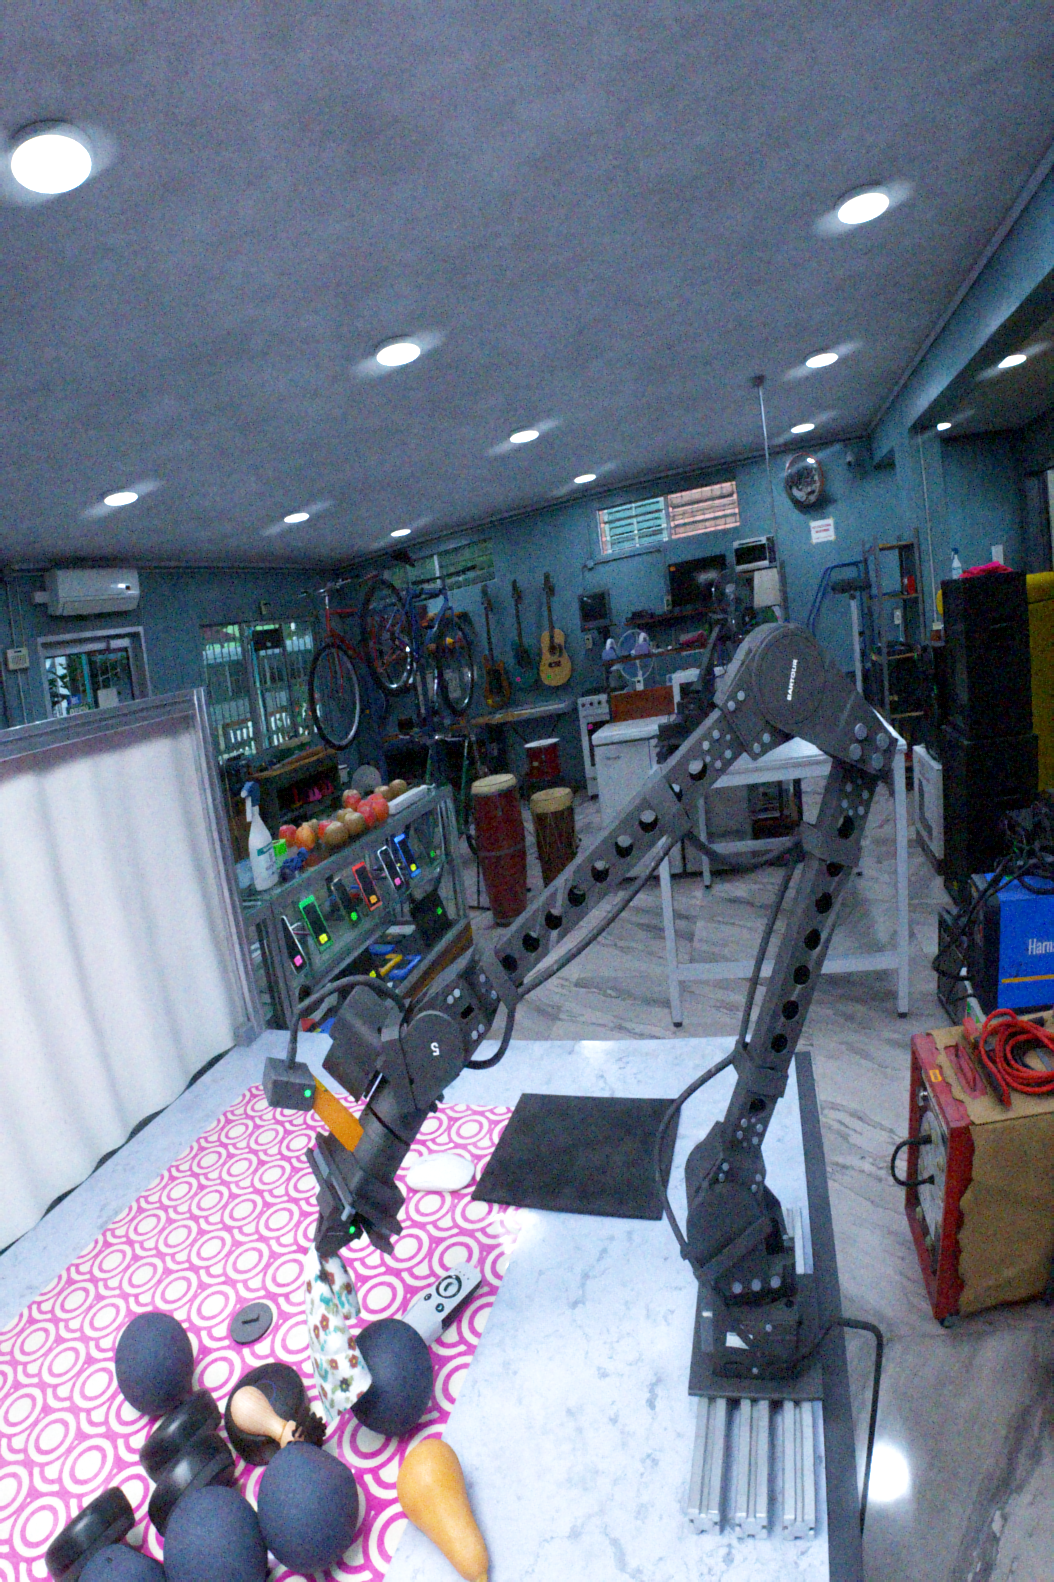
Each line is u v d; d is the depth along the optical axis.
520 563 7.490
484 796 4.110
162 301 2.033
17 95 1.036
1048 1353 1.139
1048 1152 1.147
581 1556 0.479
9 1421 0.590
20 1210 0.912
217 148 1.463
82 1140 1.067
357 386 3.260
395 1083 0.575
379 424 3.877
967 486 5.836
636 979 3.300
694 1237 0.564
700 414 4.952
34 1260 0.856
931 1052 1.433
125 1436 0.598
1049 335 3.163
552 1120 1.069
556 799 4.506
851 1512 0.458
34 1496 0.511
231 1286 0.819
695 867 4.374
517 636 7.639
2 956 0.957
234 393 2.927
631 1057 1.207
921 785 3.884
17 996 0.975
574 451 5.439
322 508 5.446
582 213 2.185
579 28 1.369
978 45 1.383
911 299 3.142
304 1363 0.701
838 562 6.387
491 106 1.593
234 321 2.326
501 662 7.624
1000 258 2.478
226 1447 0.533
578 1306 0.738
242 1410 0.565
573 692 7.526
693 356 3.740
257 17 1.128
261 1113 1.217
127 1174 1.065
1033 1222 1.169
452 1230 0.886
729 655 3.374
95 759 1.196
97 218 1.524
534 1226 0.872
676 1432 0.572
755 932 3.493
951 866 3.258
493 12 1.283
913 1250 1.531
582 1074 1.188
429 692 8.120
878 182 2.098
